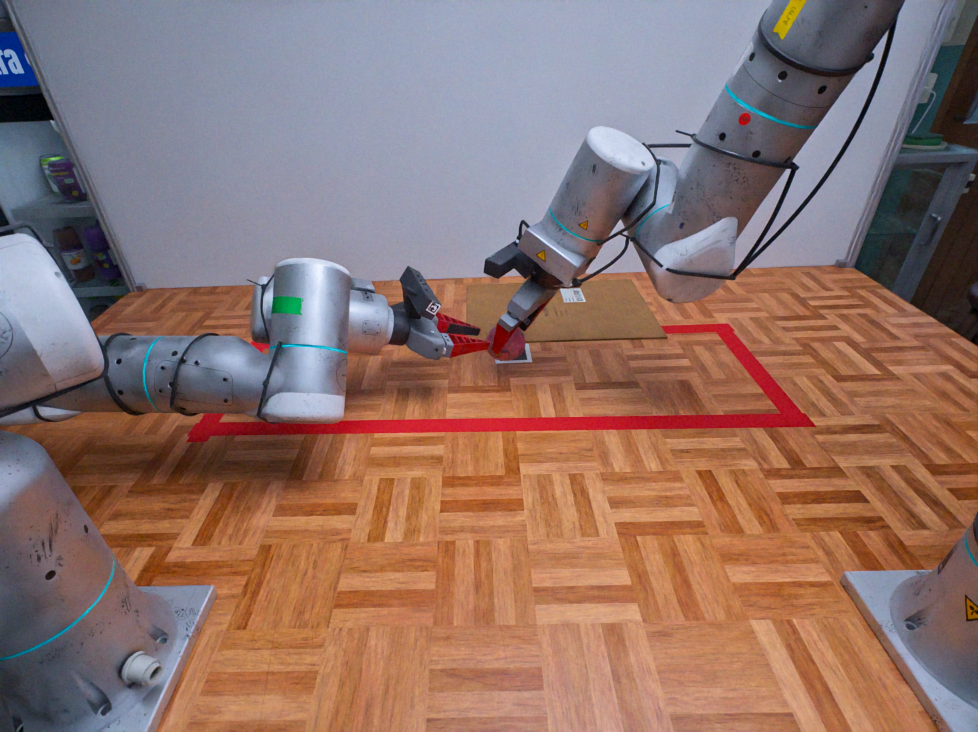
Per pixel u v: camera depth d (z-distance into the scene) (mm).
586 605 598
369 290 868
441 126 1183
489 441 839
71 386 407
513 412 900
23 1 1056
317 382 650
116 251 1333
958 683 488
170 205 1283
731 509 706
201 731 504
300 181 1251
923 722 488
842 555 640
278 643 574
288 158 1222
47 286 361
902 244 2096
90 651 473
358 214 1294
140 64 1117
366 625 588
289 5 1059
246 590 630
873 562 630
